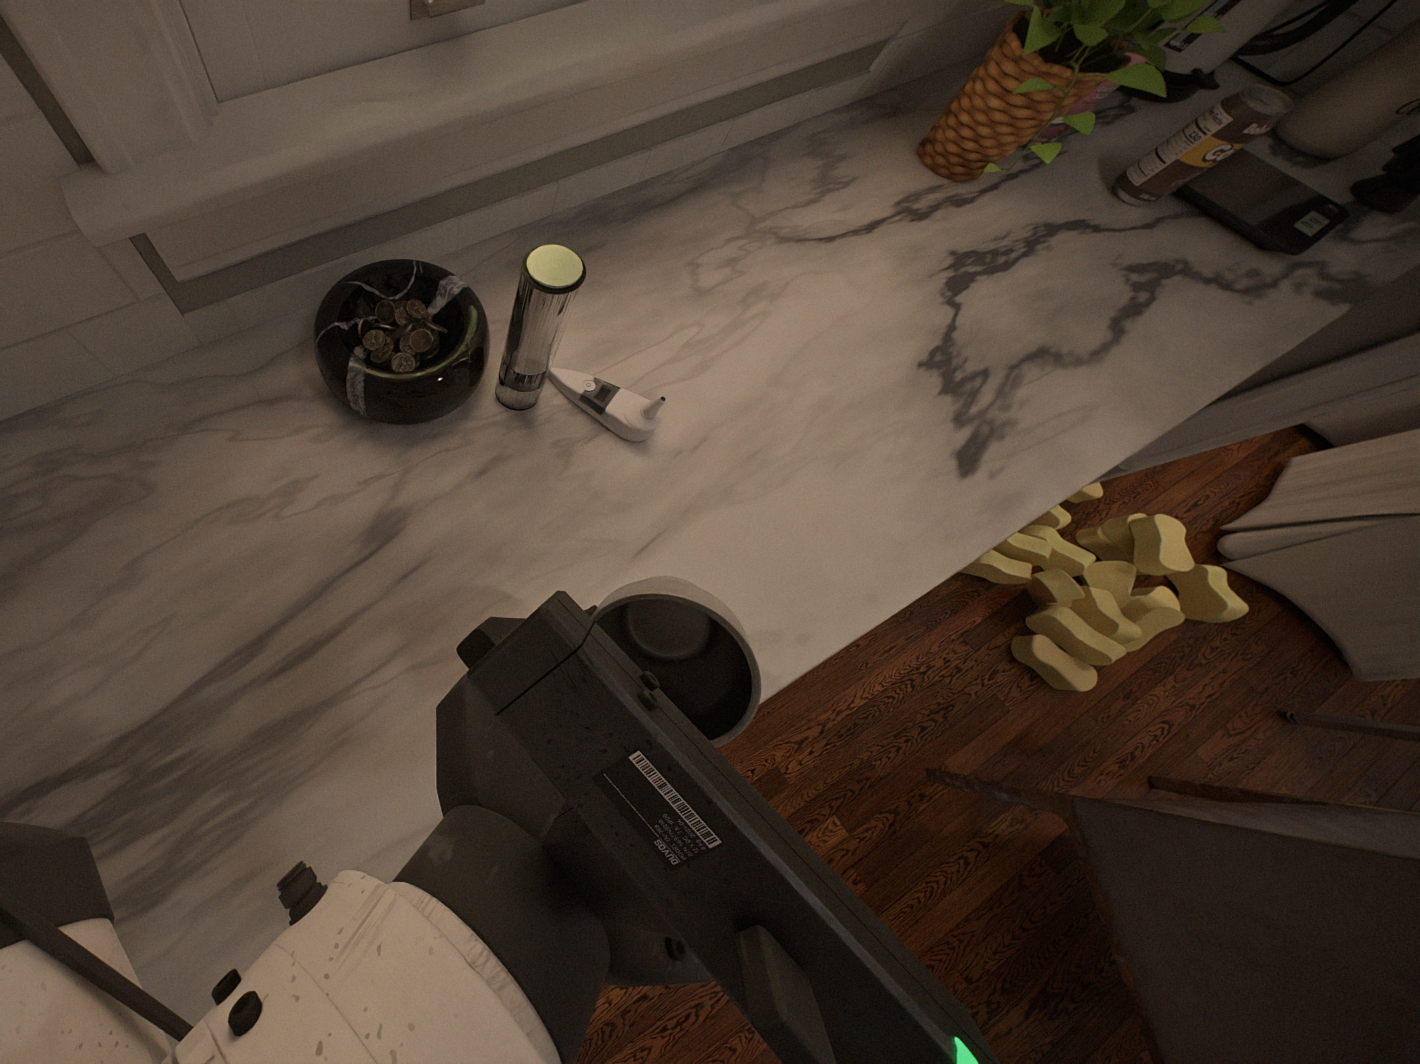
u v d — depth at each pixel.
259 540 0.447
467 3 0.373
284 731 0.391
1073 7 0.496
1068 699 1.305
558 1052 0.100
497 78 0.393
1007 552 1.409
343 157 0.376
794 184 0.641
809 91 0.646
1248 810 0.867
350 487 0.468
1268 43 0.678
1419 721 1.312
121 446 0.476
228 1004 0.094
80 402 0.493
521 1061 0.082
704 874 0.091
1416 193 0.634
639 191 0.627
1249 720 1.300
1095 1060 1.041
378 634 0.420
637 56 0.423
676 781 0.092
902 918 1.120
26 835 0.139
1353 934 0.649
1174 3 0.469
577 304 0.557
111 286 0.421
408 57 0.399
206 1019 0.095
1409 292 0.744
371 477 0.473
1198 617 1.363
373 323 0.499
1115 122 0.709
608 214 0.611
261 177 0.359
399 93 0.382
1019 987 1.082
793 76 0.612
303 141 0.359
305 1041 0.081
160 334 0.485
